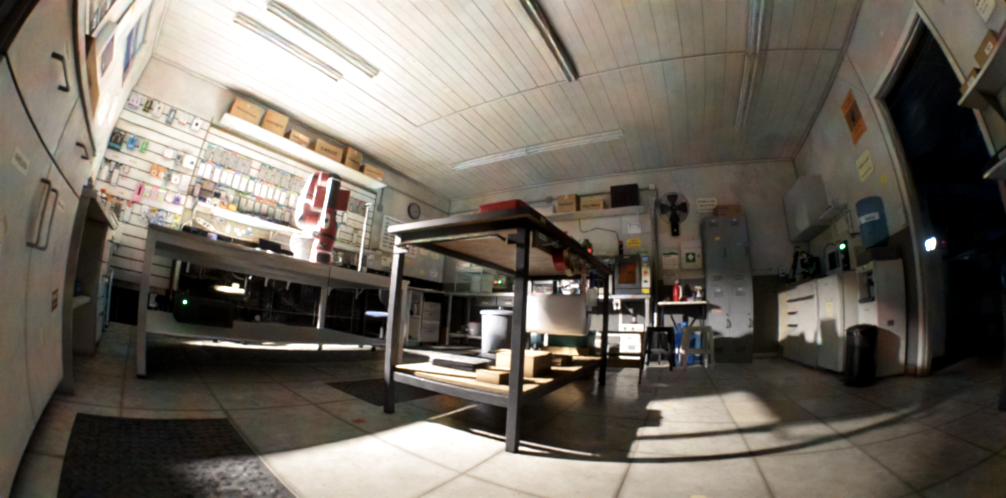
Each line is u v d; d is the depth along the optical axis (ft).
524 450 3.519
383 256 15.642
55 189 0.838
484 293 15.416
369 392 5.548
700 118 9.987
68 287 1.471
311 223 6.588
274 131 9.809
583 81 9.166
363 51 7.993
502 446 3.627
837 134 6.577
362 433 3.529
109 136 4.640
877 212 4.457
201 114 7.638
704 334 10.078
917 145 6.113
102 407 1.534
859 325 4.246
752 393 5.399
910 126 5.531
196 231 7.644
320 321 9.967
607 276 8.110
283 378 5.368
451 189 18.849
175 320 4.730
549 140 12.928
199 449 1.907
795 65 6.142
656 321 12.986
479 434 4.018
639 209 13.933
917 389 2.353
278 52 7.433
